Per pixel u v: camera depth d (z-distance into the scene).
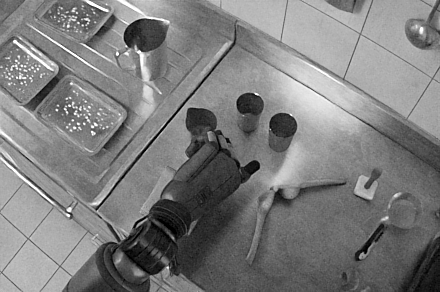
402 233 1.277
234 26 1.453
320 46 1.309
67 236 2.197
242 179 1.171
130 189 1.334
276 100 1.442
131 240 1.004
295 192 1.279
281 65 1.460
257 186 1.336
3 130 1.407
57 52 1.526
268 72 1.481
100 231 1.861
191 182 1.089
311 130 1.403
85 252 2.167
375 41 1.159
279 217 1.301
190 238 1.279
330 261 1.251
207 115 1.346
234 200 1.321
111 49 1.527
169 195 1.070
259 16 1.372
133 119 1.427
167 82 1.476
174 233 1.106
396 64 1.172
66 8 1.595
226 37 1.524
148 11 1.579
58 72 1.495
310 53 1.360
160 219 1.121
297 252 1.262
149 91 1.464
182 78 1.481
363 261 1.249
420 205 1.280
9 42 1.530
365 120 1.405
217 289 1.225
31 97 1.433
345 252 1.260
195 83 1.465
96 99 1.449
